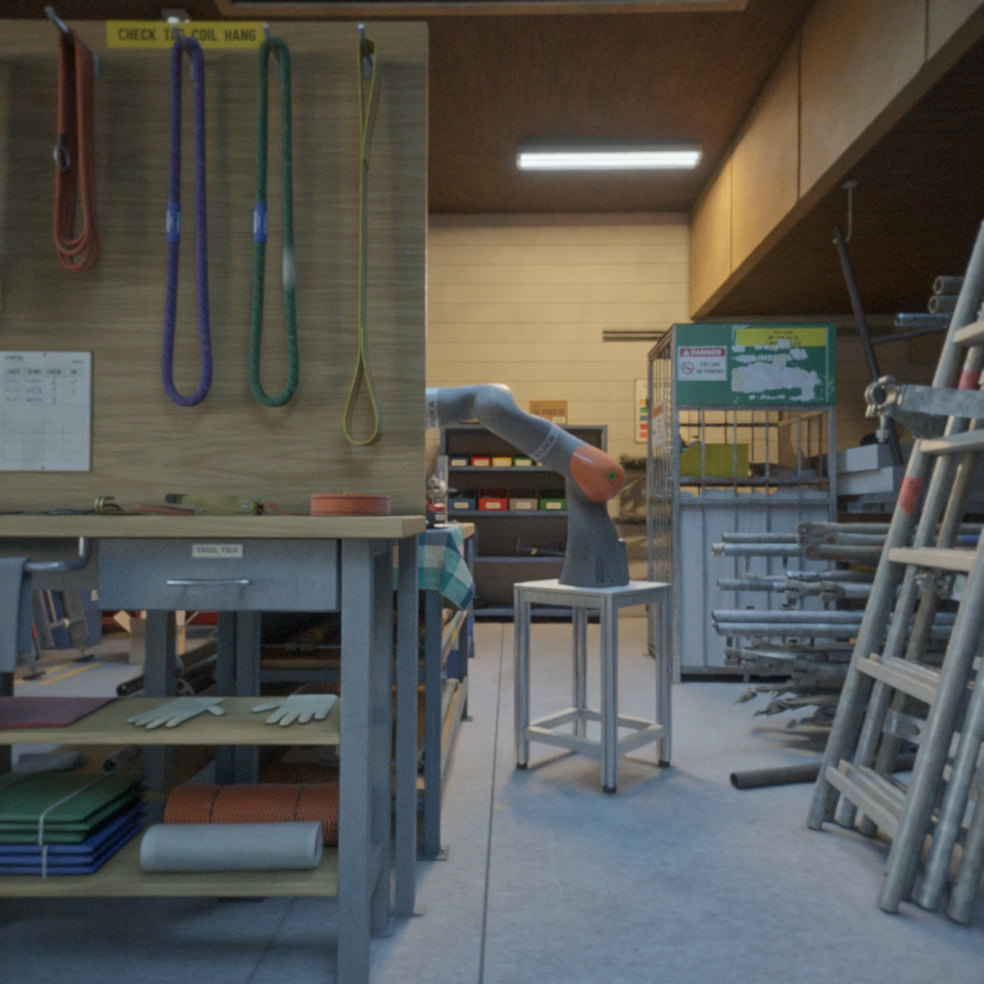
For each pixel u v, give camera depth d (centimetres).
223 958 154.5
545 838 209.8
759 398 401.6
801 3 392.0
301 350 171.2
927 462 218.7
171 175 166.9
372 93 164.7
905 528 217.6
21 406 172.1
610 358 654.4
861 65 338.2
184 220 172.4
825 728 319.3
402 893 170.1
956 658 173.6
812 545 296.4
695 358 402.8
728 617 286.1
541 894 179.5
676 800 238.0
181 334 171.9
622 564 266.2
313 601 141.3
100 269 172.6
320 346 171.1
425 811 198.6
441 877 187.5
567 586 261.6
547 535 652.4
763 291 581.8
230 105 172.7
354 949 139.7
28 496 171.8
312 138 172.2
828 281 556.9
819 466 416.8
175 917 169.9
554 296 656.6
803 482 400.7
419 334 170.7
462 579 194.5
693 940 161.2
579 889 182.0
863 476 388.4
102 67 173.5
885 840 211.4
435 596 199.7
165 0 391.9
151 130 173.0
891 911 172.9
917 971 152.1
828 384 400.9
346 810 140.3
